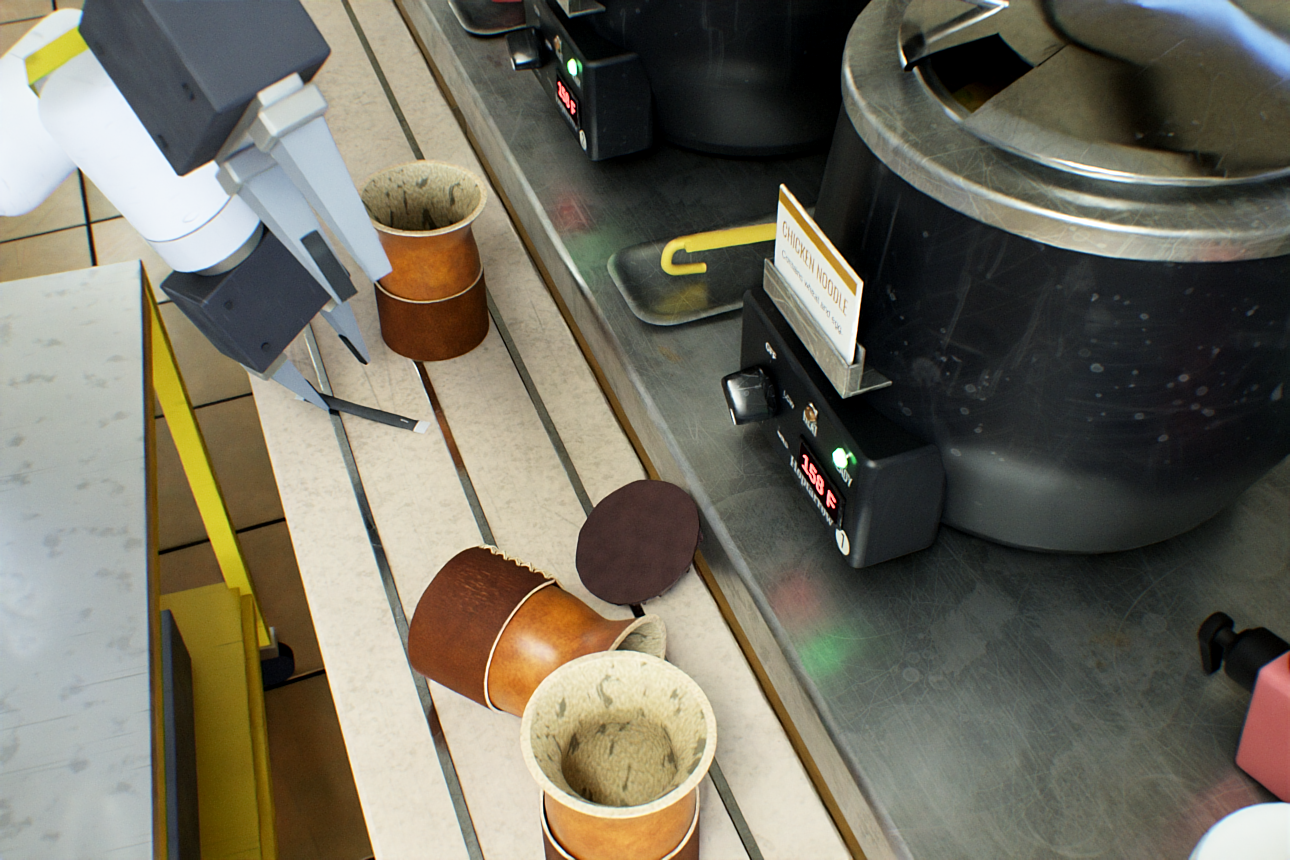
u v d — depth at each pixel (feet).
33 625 3.480
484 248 3.917
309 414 3.438
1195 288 2.157
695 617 2.959
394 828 2.613
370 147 4.304
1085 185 2.165
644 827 2.273
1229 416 2.335
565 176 3.809
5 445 3.948
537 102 4.090
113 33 1.747
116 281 4.487
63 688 3.340
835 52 3.454
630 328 3.337
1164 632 2.656
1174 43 2.264
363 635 2.942
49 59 2.671
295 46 1.677
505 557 2.754
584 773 2.519
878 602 2.722
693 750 2.272
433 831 2.607
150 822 3.075
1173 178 2.116
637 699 2.383
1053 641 2.646
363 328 3.674
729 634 2.927
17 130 2.676
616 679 2.376
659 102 3.674
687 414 3.117
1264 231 2.081
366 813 2.641
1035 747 2.479
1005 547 2.817
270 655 6.006
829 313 2.476
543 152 3.897
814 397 2.626
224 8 1.641
